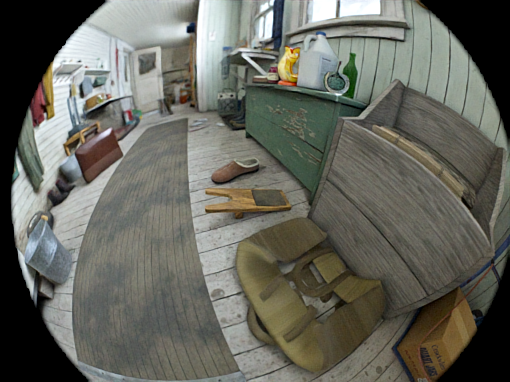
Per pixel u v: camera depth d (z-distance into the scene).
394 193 0.255
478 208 0.113
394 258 0.268
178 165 0.855
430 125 0.287
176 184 0.714
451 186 0.137
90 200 0.568
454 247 0.116
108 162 0.846
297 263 0.448
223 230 0.538
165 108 2.123
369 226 0.339
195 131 1.371
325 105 0.417
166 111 2.172
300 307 0.347
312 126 0.509
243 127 1.375
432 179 0.163
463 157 0.184
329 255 0.478
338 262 0.456
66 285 0.177
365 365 0.177
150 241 0.459
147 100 2.989
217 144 1.103
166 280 0.368
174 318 0.287
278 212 0.620
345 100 0.348
